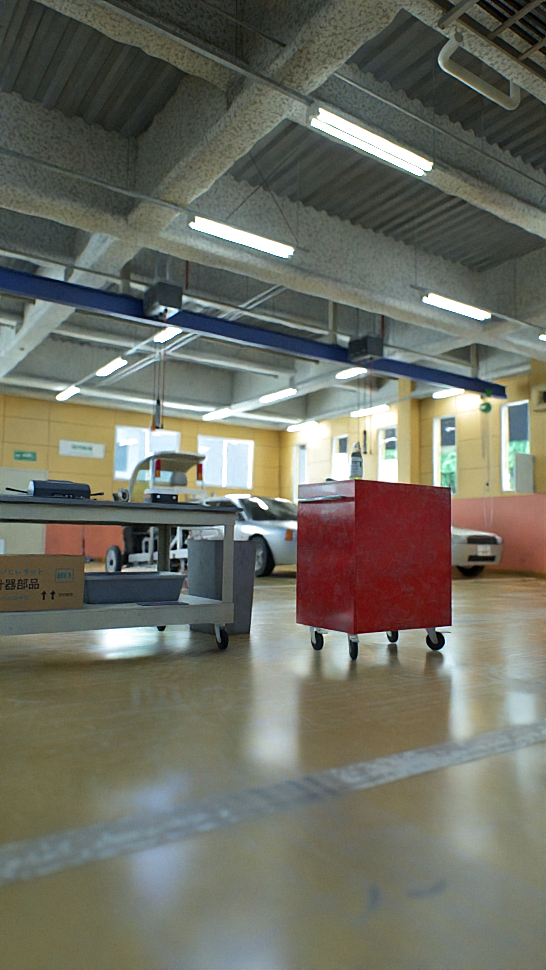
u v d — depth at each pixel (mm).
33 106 6384
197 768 1591
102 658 3032
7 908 977
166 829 1249
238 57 5029
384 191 7874
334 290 8333
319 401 17343
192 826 1264
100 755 1674
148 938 910
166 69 5930
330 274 8426
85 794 1418
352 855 1161
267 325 12854
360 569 3076
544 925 957
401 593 3217
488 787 1498
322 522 3275
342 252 8568
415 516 3307
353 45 4261
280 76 4552
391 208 8318
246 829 1259
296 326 10868
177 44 4745
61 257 8525
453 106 6319
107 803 1371
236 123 5060
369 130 5016
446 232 8873
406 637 3874
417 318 9331
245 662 2991
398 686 2541
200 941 905
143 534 9231
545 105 6311
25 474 14923
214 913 973
